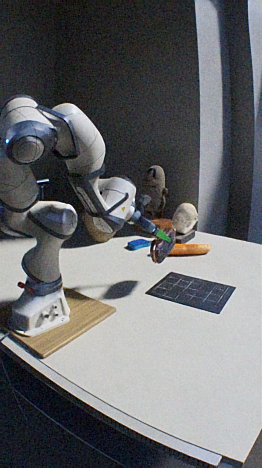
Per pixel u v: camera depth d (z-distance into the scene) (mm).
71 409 1151
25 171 723
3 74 1882
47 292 931
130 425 604
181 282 1255
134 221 1082
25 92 2096
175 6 1515
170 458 901
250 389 681
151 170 1718
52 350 837
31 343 858
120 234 1836
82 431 1035
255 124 2093
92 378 752
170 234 1176
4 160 657
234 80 2036
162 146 1928
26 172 728
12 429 1217
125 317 1029
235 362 790
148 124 1935
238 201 2345
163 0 1539
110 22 1815
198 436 557
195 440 547
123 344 892
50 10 1989
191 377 749
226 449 509
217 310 1048
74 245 1673
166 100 1805
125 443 982
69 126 647
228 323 974
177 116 1801
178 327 968
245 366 769
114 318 1024
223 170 2181
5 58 1843
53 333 912
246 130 2127
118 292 1191
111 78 1978
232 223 2431
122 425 614
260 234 2817
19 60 1948
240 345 860
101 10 1814
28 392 1225
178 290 1193
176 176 1937
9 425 1240
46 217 845
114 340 911
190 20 1505
